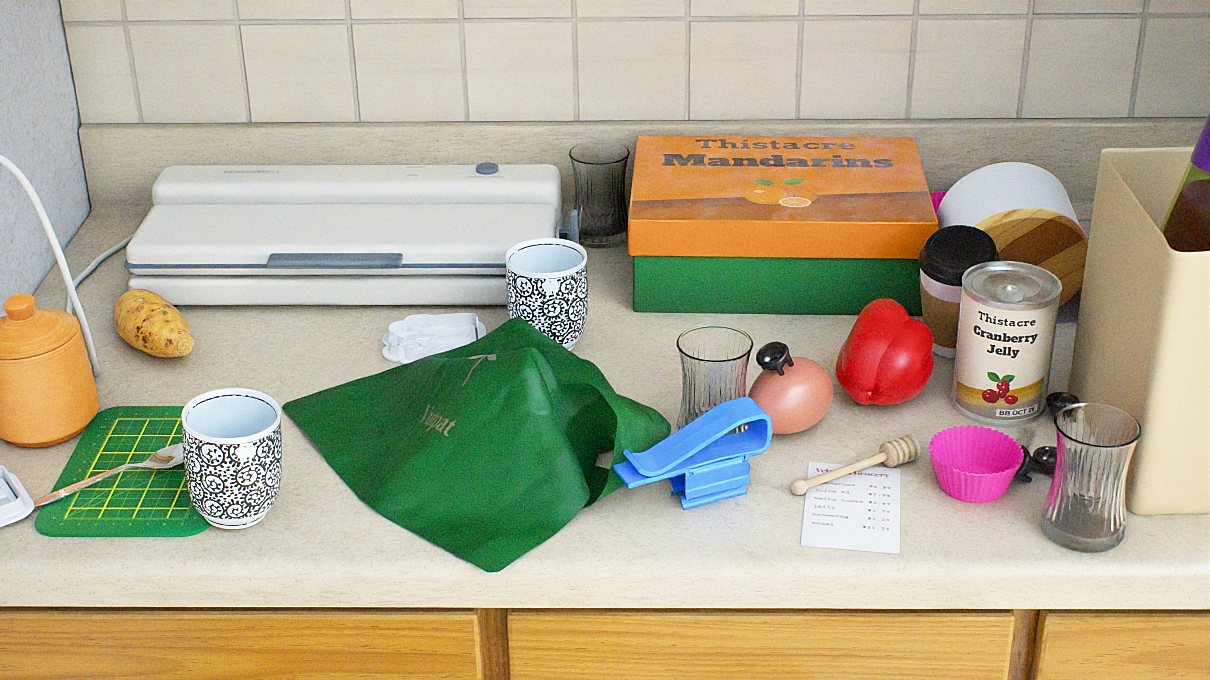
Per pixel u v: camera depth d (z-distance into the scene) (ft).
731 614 3.961
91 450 4.294
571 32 5.359
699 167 5.111
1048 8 5.283
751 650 4.001
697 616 3.961
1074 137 5.440
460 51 5.399
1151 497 3.955
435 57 5.411
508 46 5.387
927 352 4.382
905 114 5.466
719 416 4.001
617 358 4.697
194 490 3.915
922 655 3.996
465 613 3.980
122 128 5.516
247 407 4.024
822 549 3.883
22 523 4.027
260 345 4.797
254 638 4.020
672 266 4.857
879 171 5.062
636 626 3.975
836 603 3.871
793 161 5.141
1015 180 4.706
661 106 5.473
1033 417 4.361
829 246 4.784
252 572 3.874
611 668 4.038
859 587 3.847
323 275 4.951
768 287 4.872
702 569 3.845
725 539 3.924
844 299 4.876
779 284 4.865
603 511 4.034
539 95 5.465
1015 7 5.284
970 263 4.442
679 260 4.847
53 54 5.317
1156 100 5.422
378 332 4.855
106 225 5.545
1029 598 3.850
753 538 3.926
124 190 5.609
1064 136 5.439
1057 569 3.823
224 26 5.377
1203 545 3.874
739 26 5.336
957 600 3.858
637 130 5.466
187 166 5.279
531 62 5.411
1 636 4.036
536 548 3.904
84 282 5.173
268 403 3.984
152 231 4.976
